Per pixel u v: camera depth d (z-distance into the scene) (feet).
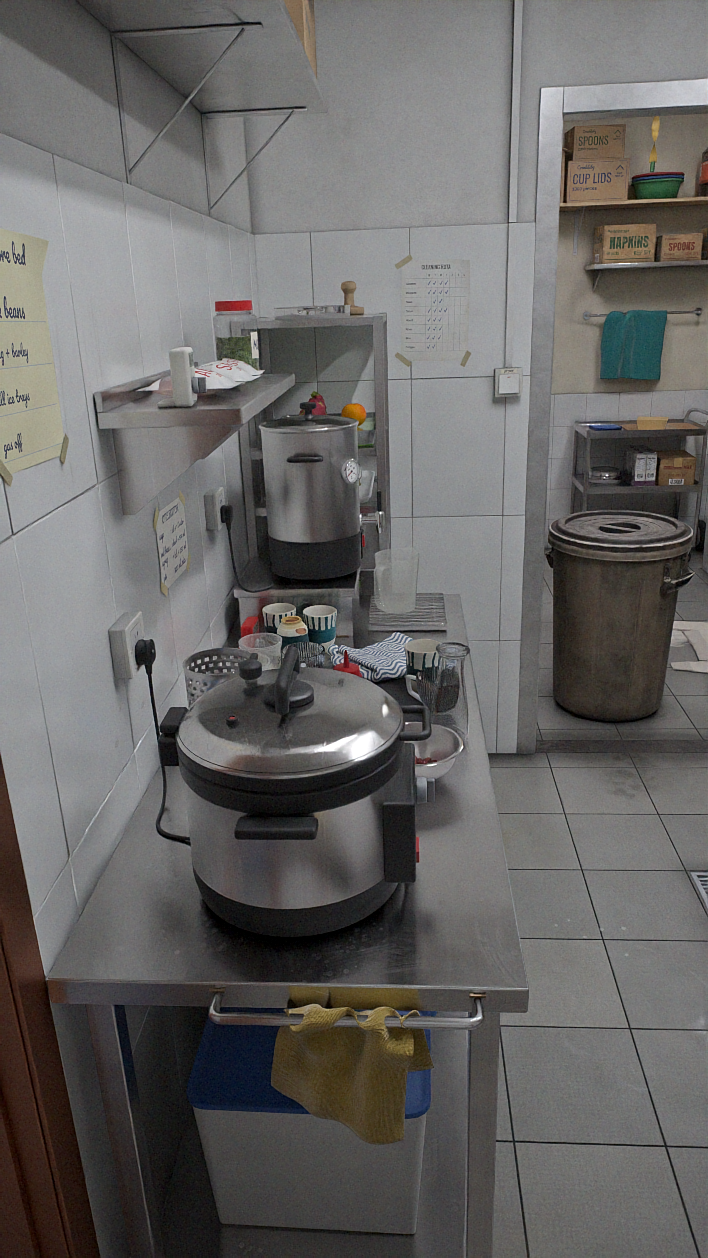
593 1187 5.469
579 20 7.990
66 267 3.935
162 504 5.417
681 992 6.953
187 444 4.481
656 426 16.899
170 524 5.574
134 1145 4.033
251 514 8.055
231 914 3.751
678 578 10.495
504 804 9.602
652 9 7.925
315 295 8.944
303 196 8.650
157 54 5.067
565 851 8.757
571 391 17.933
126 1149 4.046
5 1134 3.586
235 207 7.963
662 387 17.792
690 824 9.118
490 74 8.184
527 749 10.617
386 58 8.192
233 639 7.146
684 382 17.731
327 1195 4.583
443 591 9.977
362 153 8.484
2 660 3.275
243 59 5.239
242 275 8.128
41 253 3.573
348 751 3.507
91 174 4.261
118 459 4.531
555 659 11.625
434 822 4.558
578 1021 6.715
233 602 7.549
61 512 3.846
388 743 3.630
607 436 16.722
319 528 6.929
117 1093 3.924
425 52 8.155
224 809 3.555
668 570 10.440
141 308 5.033
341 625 7.087
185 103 4.745
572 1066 6.327
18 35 3.529
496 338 8.979
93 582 4.223
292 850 3.542
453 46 8.124
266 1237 4.693
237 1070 4.528
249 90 6.009
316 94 6.200
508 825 9.220
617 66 8.097
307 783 3.428
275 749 3.473
